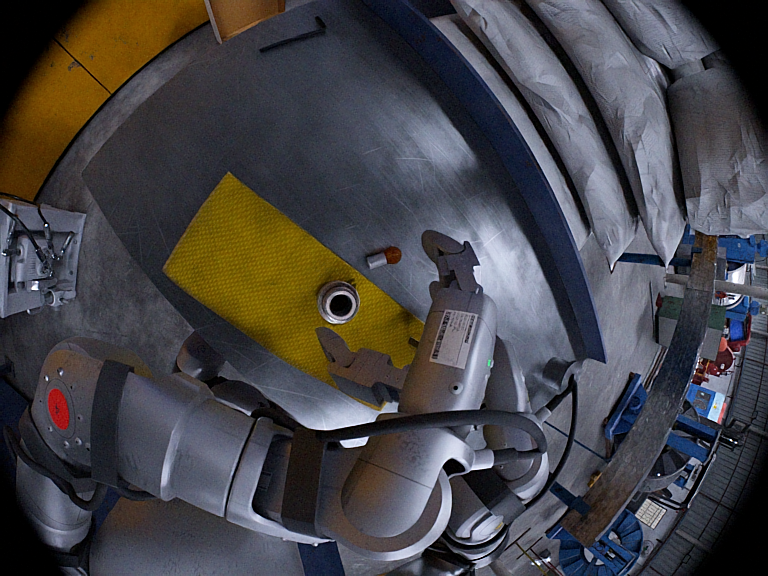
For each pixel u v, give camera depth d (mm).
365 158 311
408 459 96
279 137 273
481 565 172
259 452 97
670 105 210
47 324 659
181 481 75
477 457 115
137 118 199
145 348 917
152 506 125
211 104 235
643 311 2469
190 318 272
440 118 333
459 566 171
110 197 208
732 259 2106
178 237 254
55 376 59
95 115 602
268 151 273
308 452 101
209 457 84
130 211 224
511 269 412
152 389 84
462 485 166
